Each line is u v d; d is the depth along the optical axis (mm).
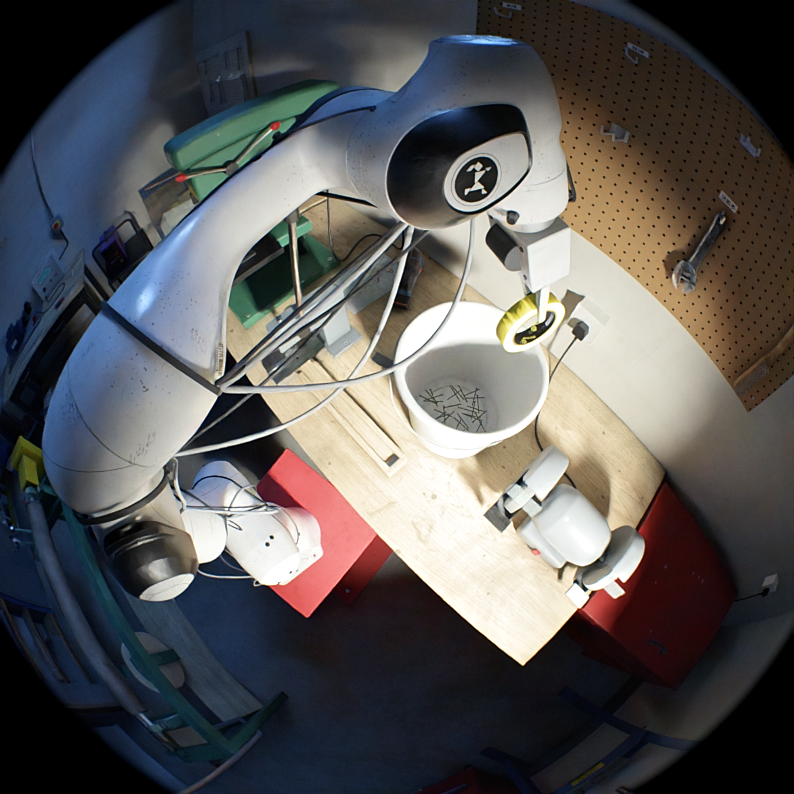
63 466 134
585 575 654
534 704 1150
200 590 1414
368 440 845
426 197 173
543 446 872
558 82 363
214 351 193
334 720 1137
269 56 759
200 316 182
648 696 805
